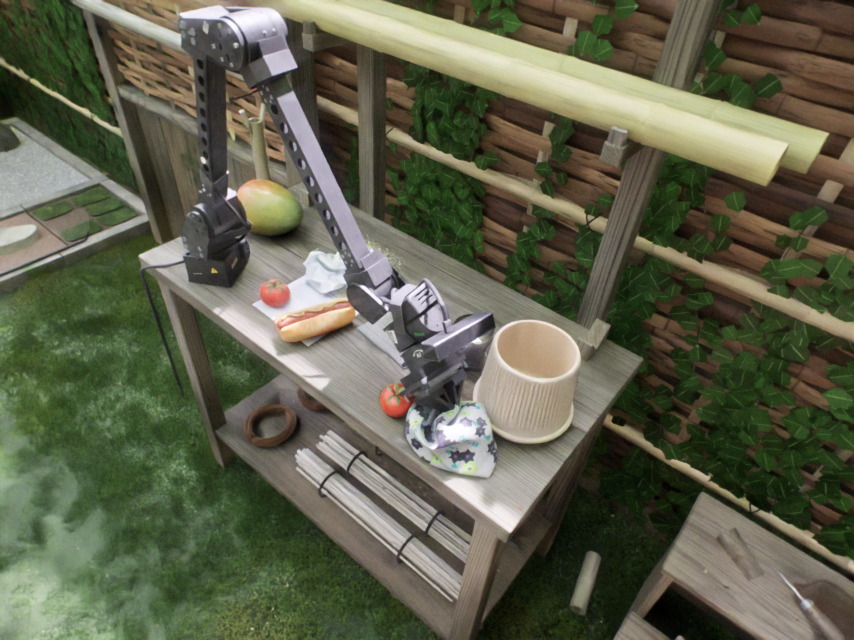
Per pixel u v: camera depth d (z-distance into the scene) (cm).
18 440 176.2
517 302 120.8
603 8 106.0
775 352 115.8
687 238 120.1
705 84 99.5
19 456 172.0
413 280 124.0
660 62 87.4
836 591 112.5
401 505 142.0
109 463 172.2
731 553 115.5
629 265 129.8
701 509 123.7
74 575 148.0
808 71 91.7
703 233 116.0
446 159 144.0
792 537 134.2
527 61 94.4
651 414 149.7
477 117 132.9
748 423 127.8
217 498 165.8
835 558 129.7
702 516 122.5
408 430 91.3
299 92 147.5
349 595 148.4
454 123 137.8
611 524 167.9
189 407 188.4
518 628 144.0
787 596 111.1
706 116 81.4
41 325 211.7
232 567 151.8
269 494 167.0
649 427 145.8
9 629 138.2
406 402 94.2
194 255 114.6
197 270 116.3
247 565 152.5
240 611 142.6
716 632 147.7
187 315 134.3
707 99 82.4
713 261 117.5
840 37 88.2
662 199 114.4
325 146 178.5
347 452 151.8
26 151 297.7
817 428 119.7
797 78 93.7
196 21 78.2
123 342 208.9
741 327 120.6
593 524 167.0
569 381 86.7
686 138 77.1
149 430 181.7
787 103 95.7
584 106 83.8
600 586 154.0
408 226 167.9
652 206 116.0
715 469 139.2
